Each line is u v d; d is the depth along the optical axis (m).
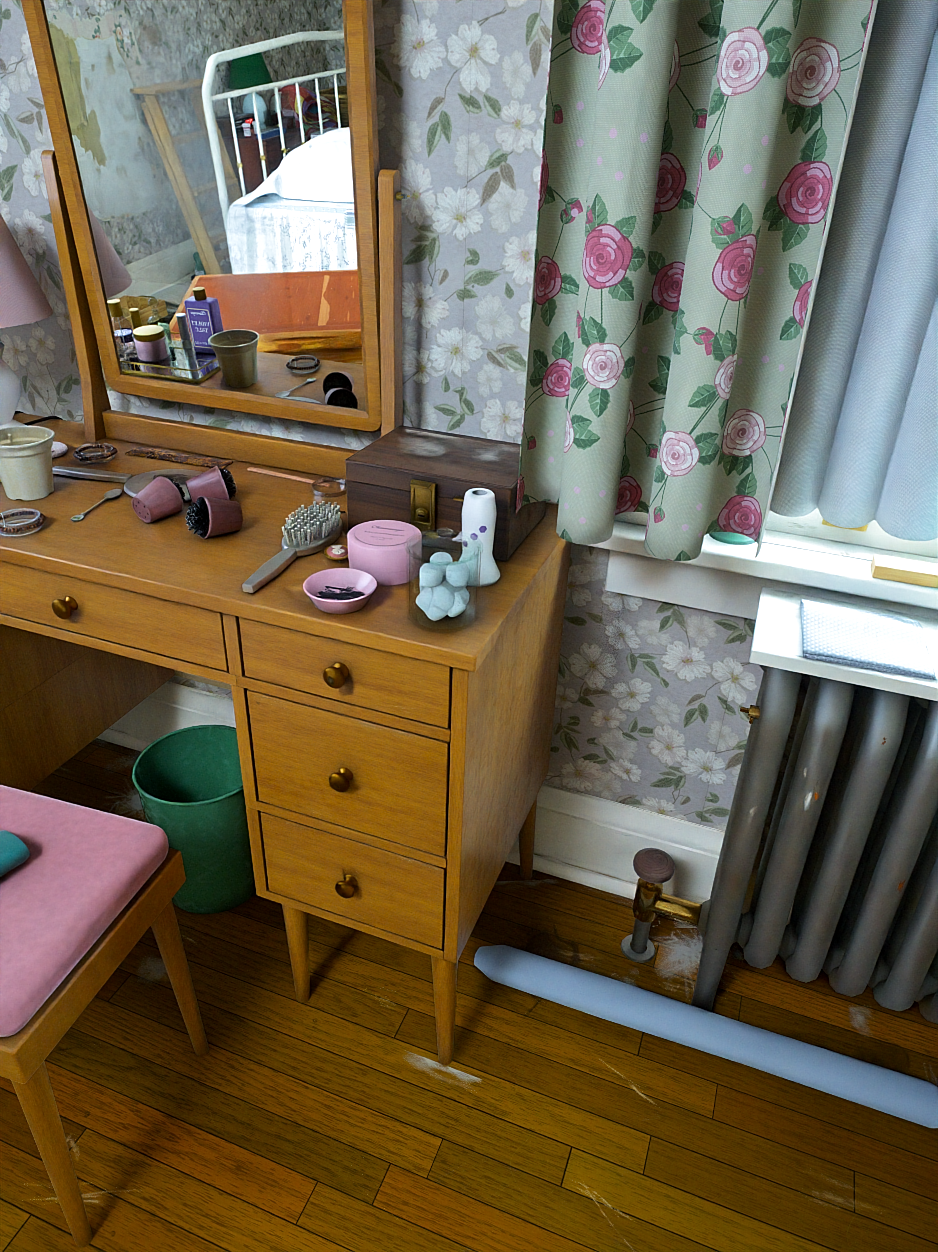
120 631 1.120
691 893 1.568
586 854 1.615
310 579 1.013
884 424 1.045
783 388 0.975
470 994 1.419
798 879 1.218
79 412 1.592
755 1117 1.258
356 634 0.964
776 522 1.276
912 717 1.202
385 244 1.152
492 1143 1.213
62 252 1.337
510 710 1.170
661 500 0.976
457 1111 1.251
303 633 1.009
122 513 1.212
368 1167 1.180
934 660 1.062
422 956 1.481
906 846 1.123
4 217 1.458
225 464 1.387
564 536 1.037
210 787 1.634
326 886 1.207
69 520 1.185
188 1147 1.195
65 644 1.459
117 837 1.074
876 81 0.891
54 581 1.121
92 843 1.064
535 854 1.661
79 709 1.523
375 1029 1.359
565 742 1.539
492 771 1.146
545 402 1.082
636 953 1.494
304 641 1.014
